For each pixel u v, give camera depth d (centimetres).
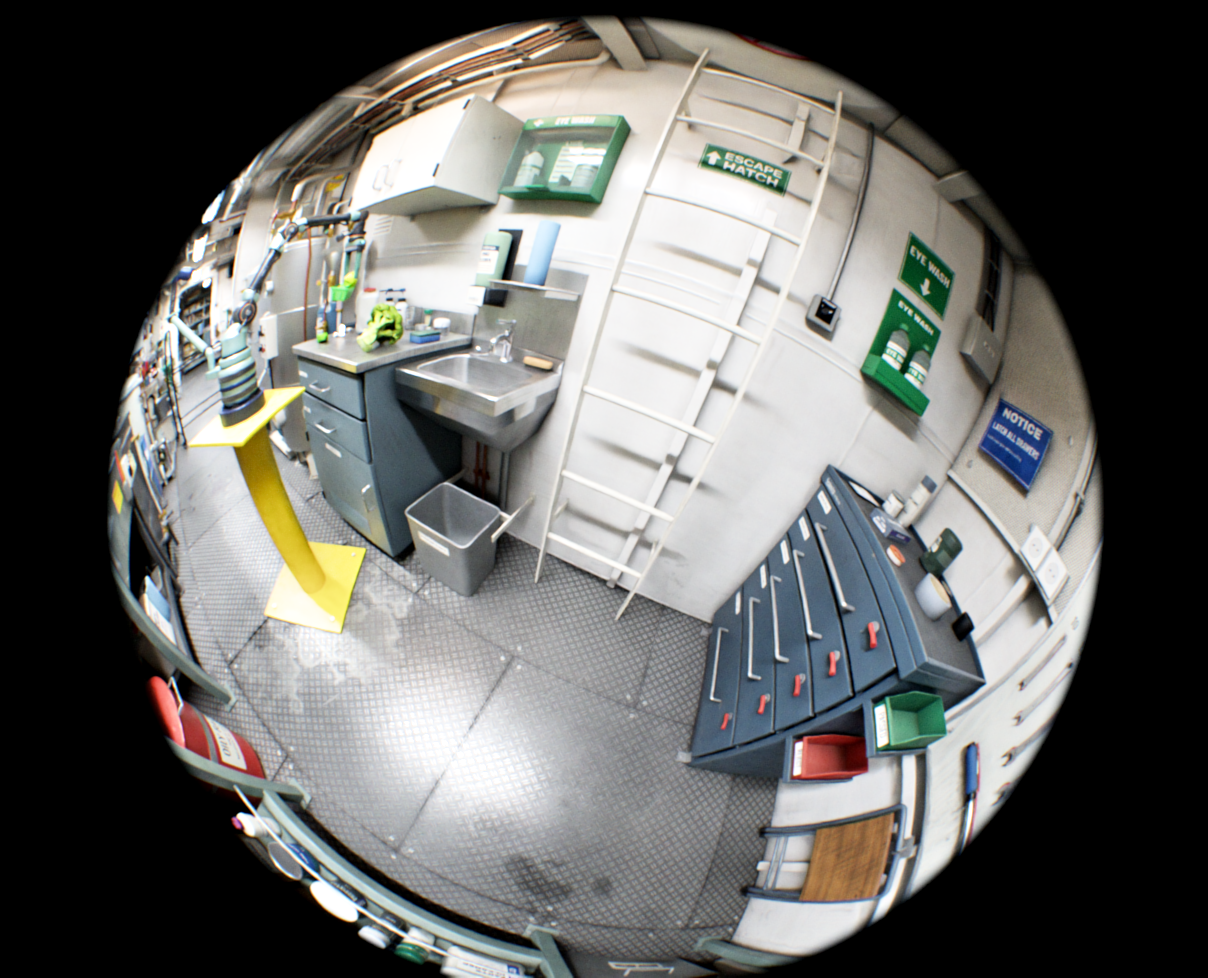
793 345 68.9
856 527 58.5
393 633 92.4
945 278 30.6
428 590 112.0
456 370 92.5
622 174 52.7
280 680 54.6
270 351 71.3
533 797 64.9
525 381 81.9
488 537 110.4
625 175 52.8
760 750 54.8
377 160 30.8
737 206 50.6
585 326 85.6
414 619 100.2
